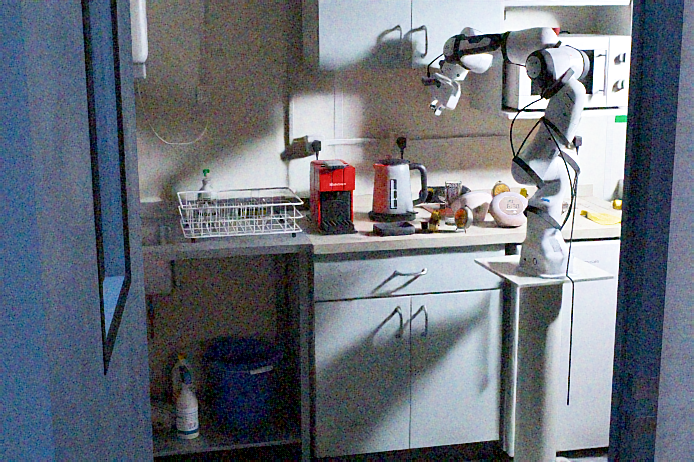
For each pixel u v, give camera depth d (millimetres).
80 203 860
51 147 716
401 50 3623
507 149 4179
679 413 1875
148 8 3758
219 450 3964
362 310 3571
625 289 1829
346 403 3635
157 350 4046
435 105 4073
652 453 1863
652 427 1851
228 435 3680
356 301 3559
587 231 3669
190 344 4070
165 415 3710
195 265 4005
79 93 879
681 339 1842
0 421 673
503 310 3772
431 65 3702
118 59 1245
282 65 3909
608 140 4264
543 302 3318
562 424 3808
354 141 4021
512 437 3776
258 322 4111
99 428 937
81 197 868
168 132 3871
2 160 637
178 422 3641
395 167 3769
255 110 3924
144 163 3877
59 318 725
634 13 1736
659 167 1741
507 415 3789
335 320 3558
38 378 670
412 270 3579
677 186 1774
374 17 3620
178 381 3770
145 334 1566
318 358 3575
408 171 3810
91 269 920
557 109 3144
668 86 1712
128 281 1277
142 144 3860
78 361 814
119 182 1282
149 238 3770
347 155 4040
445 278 3612
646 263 1775
